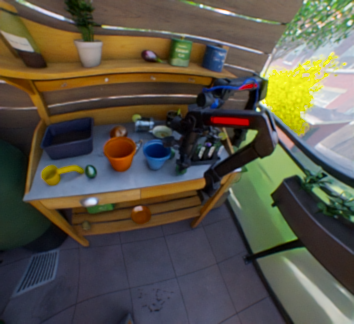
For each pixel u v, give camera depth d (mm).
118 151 714
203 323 933
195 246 1340
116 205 1192
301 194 707
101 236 1284
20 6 485
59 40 527
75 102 778
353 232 596
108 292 981
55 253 1089
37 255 1061
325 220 614
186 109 984
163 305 972
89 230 1018
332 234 572
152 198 1281
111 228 1062
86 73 517
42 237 925
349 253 515
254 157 432
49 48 536
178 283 1096
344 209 563
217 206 1617
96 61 538
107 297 959
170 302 990
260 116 346
